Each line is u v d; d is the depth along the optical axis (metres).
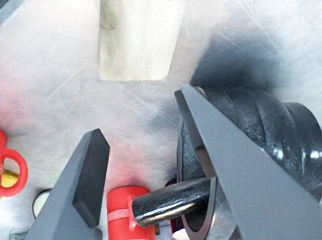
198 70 0.347
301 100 0.412
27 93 0.347
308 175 0.291
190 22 0.292
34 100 0.358
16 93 0.345
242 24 0.299
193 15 0.286
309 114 0.320
